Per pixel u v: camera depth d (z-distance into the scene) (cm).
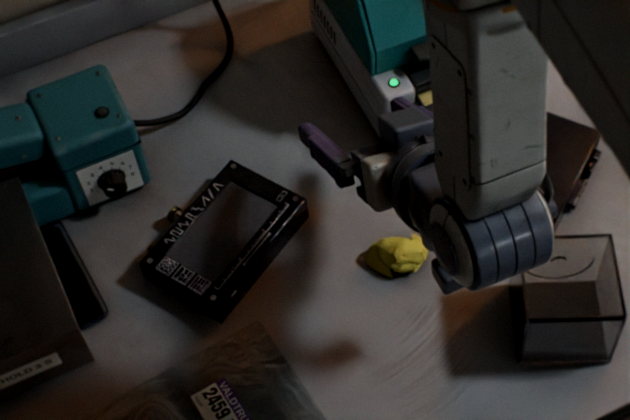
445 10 56.1
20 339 86.9
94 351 92.7
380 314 93.1
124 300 95.4
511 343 90.9
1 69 110.2
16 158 93.1
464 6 53.8
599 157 99.0
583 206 98.2
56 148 92.7
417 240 94.1
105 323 94.2
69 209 99.2
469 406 87.9
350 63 102.0
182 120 106.6
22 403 90.3
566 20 41.4
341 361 90.8
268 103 107.2
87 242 99.0
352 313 93.3
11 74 111.3
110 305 95.1
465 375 89.4
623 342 90.3
